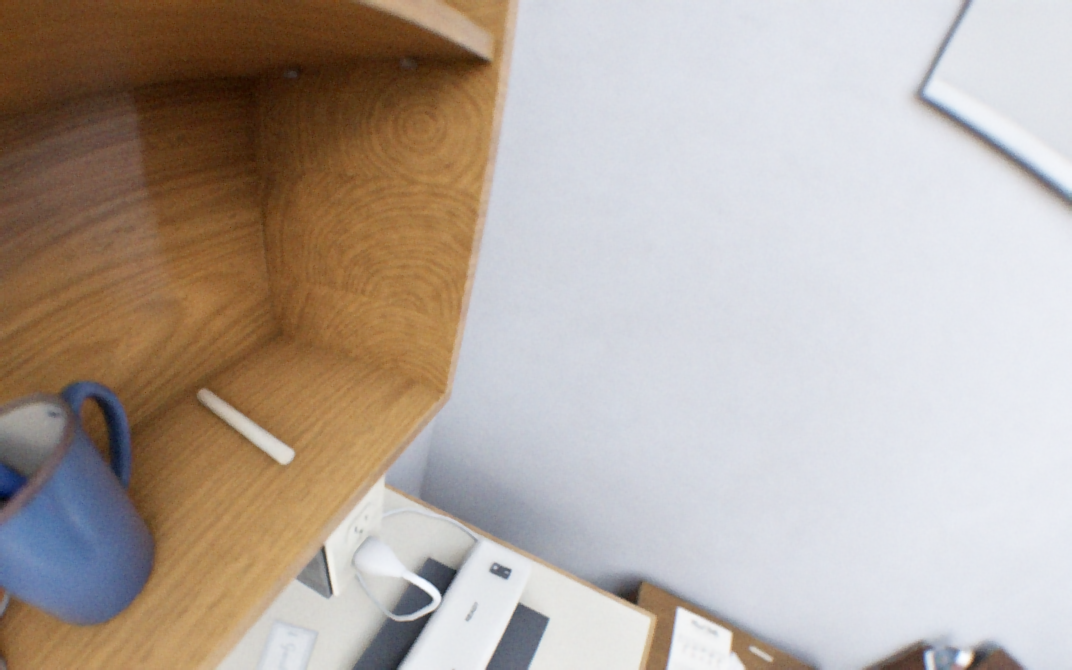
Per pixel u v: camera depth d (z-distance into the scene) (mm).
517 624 559
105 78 80
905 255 188
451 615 518
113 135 127
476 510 1231
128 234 177
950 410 230
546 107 414
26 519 102
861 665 631
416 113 154
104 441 237
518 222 594
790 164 252
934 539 337
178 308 240
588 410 788
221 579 186
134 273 196
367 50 112
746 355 512
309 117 178
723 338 523
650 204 450
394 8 60
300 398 279
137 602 172
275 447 232
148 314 221
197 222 213
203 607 175
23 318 147
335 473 235
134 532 164
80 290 171
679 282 510
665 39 218
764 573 750
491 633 502
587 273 595
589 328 666
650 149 383
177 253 214
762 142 259
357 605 603
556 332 710
